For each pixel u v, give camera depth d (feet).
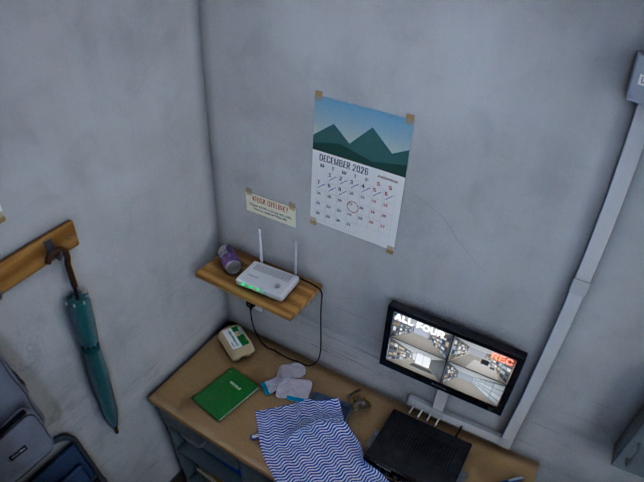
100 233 4.508
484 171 3.954
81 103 3.835
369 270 5.181
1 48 3.028
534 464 5.274
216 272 5.774
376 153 4.407
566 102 3.327
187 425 5.622
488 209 4.109
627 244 3.586
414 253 4.760
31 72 3.321
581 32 3.023
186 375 6.204
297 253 5.625
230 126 5.170
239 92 4.869
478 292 4.592
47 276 4.096
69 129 3.821
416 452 5.243
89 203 4.276
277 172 5.156
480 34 3.405
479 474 5.189
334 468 5.224
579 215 3.697
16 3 2.988
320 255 5.448
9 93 3.221
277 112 4.753
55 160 3.802
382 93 4.076
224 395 5.939
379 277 5.157
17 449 3.433
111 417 5.173
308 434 5.582
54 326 4.328
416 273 4.872
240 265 5.705
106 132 4.177
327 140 4.613
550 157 3.599
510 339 4.665
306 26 4.106
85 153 4.053
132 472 6.120
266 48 4.433
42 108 3.523
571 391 4.575
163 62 4.463
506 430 5.219
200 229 5.856
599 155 3.383
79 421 4.974
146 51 4.235
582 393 4.514
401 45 3.769
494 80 3.531
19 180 3.555
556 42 3.150
